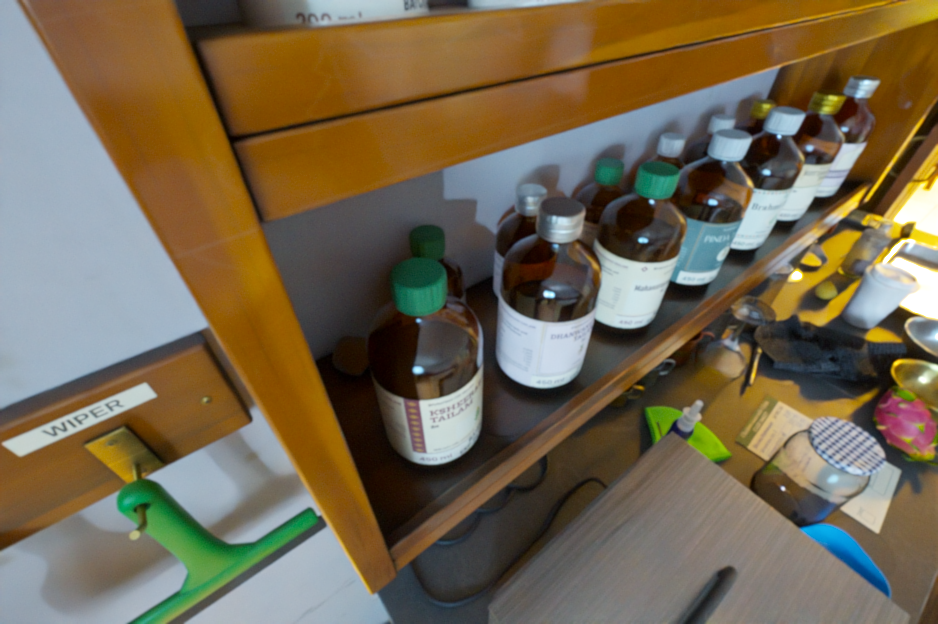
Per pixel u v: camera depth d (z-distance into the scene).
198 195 0.084
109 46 0.065
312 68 0.087
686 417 0.639
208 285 0.094
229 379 0.325
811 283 1.069
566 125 0.145
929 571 0.578
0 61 0.184
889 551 0.597
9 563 0.311
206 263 0.091
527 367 0.333
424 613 0.544
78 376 0.271
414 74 0.102
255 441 0.398
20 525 0.279
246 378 0.114
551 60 0.125
